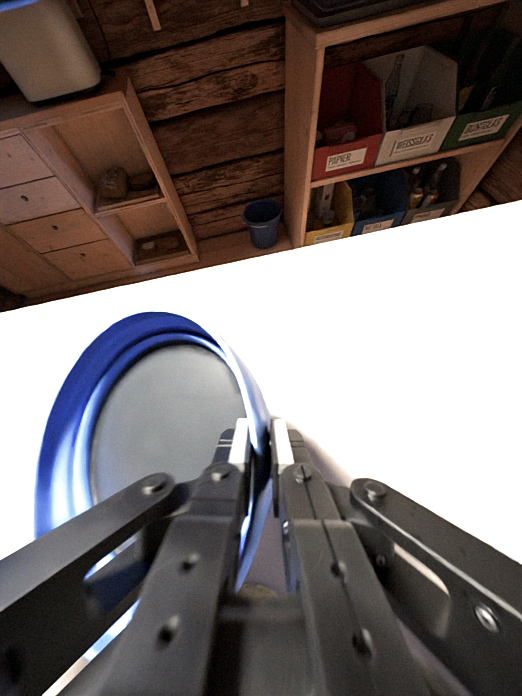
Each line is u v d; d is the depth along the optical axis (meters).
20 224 1.150
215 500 0.061
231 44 0.899
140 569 0.062
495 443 0.189
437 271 0.264
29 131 0.878
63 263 1.391
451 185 1.287
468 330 0.231
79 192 1.097
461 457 0.188
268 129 1.163
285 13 0.821
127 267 1.495
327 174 1.033
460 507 0.175
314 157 0.963
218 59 0.930
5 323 0.315
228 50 0.912
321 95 1.048
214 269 0.308
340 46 0.950
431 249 0.278
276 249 1.543
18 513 0.213
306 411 0.218
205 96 1.017
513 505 0.172
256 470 0.089
